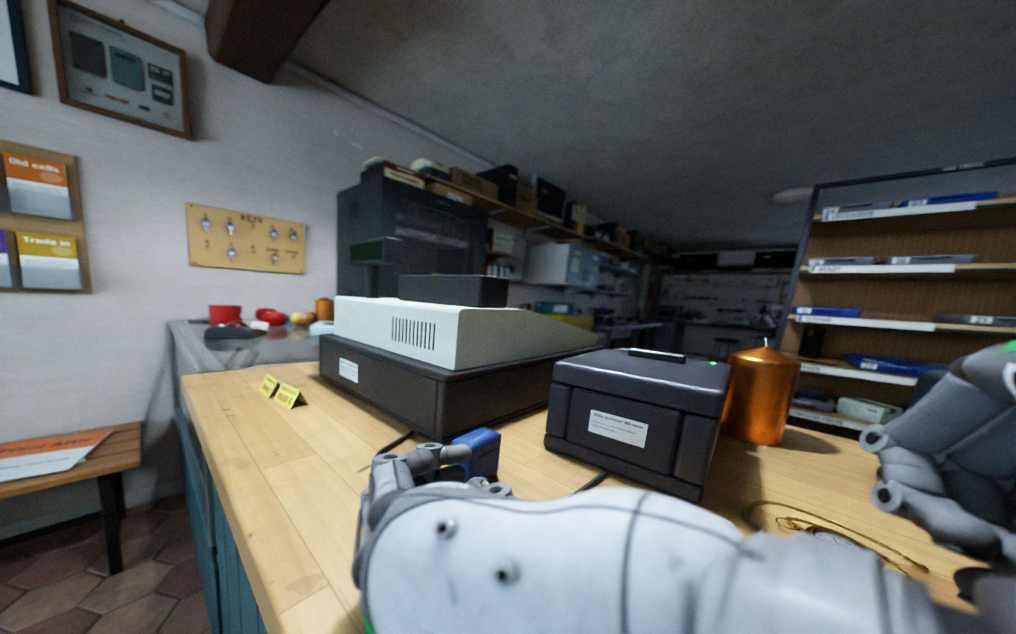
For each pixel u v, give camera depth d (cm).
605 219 348.1
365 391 42.2
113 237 105.3
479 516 9.1
